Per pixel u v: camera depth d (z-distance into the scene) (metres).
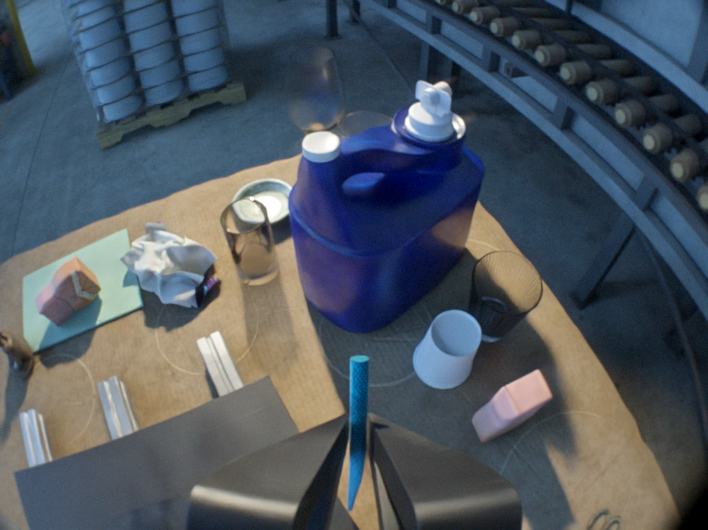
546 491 0.349
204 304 0.537
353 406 0.118
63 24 5.019
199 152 2.251
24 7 8.457
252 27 3.510
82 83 3.132
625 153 0.849
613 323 1.440
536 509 0.337
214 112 2.520
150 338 0.503
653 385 1.221
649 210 1.099
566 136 1.354
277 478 0.072
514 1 1.232
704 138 0.792
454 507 0.057
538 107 1.479
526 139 2.249
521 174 2.045
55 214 2.001
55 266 0.579
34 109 2.957
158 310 0.531
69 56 3.756
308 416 0.437
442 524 0.055
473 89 2.621
